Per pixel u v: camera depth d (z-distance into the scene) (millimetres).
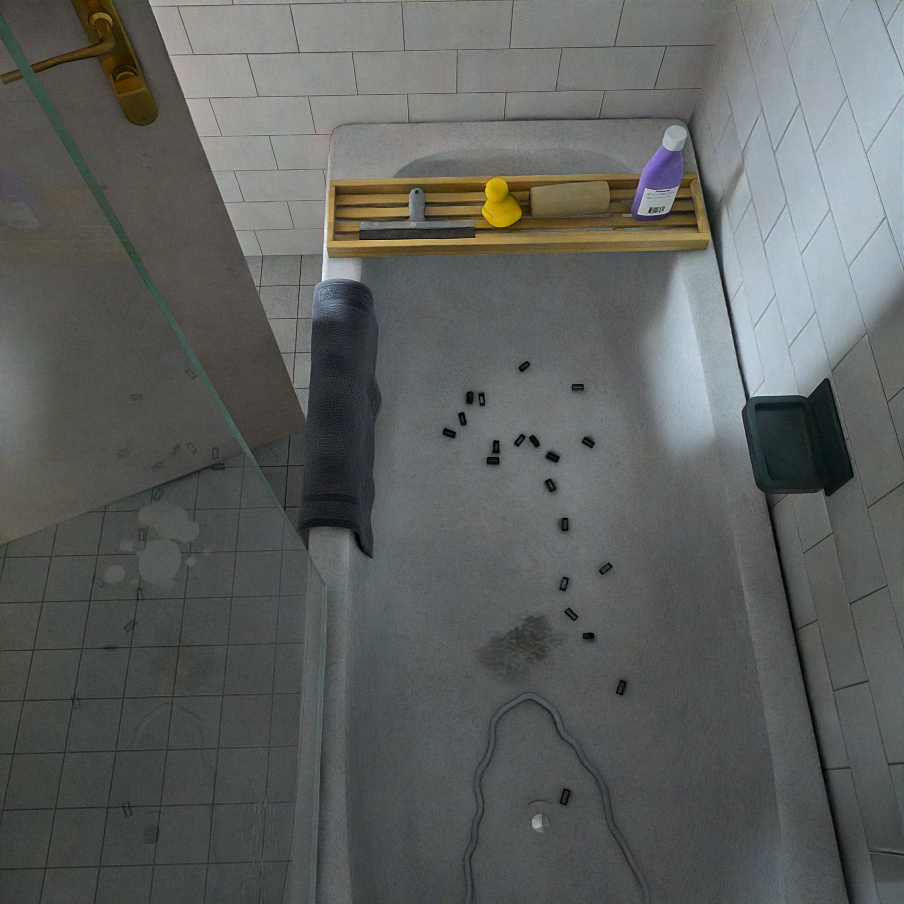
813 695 1158
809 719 1141
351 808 1120
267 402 1646
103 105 930
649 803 1377
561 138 1611
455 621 1514
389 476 1602
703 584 1372
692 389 1429
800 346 1174
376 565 1462
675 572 1479
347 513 1255
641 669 1473
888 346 943
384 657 1437
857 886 1045
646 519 1583
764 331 1302
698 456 1400
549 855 1344
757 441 1095
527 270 1810
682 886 1296
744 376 1392
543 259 1799
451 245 1461
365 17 1423
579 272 1800
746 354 1380
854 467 1028
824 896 1048
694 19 1444
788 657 1178
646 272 1631
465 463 1653
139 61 902
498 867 1336
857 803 1041
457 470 1646
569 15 1430
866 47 975
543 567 1560
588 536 1586
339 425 1317
